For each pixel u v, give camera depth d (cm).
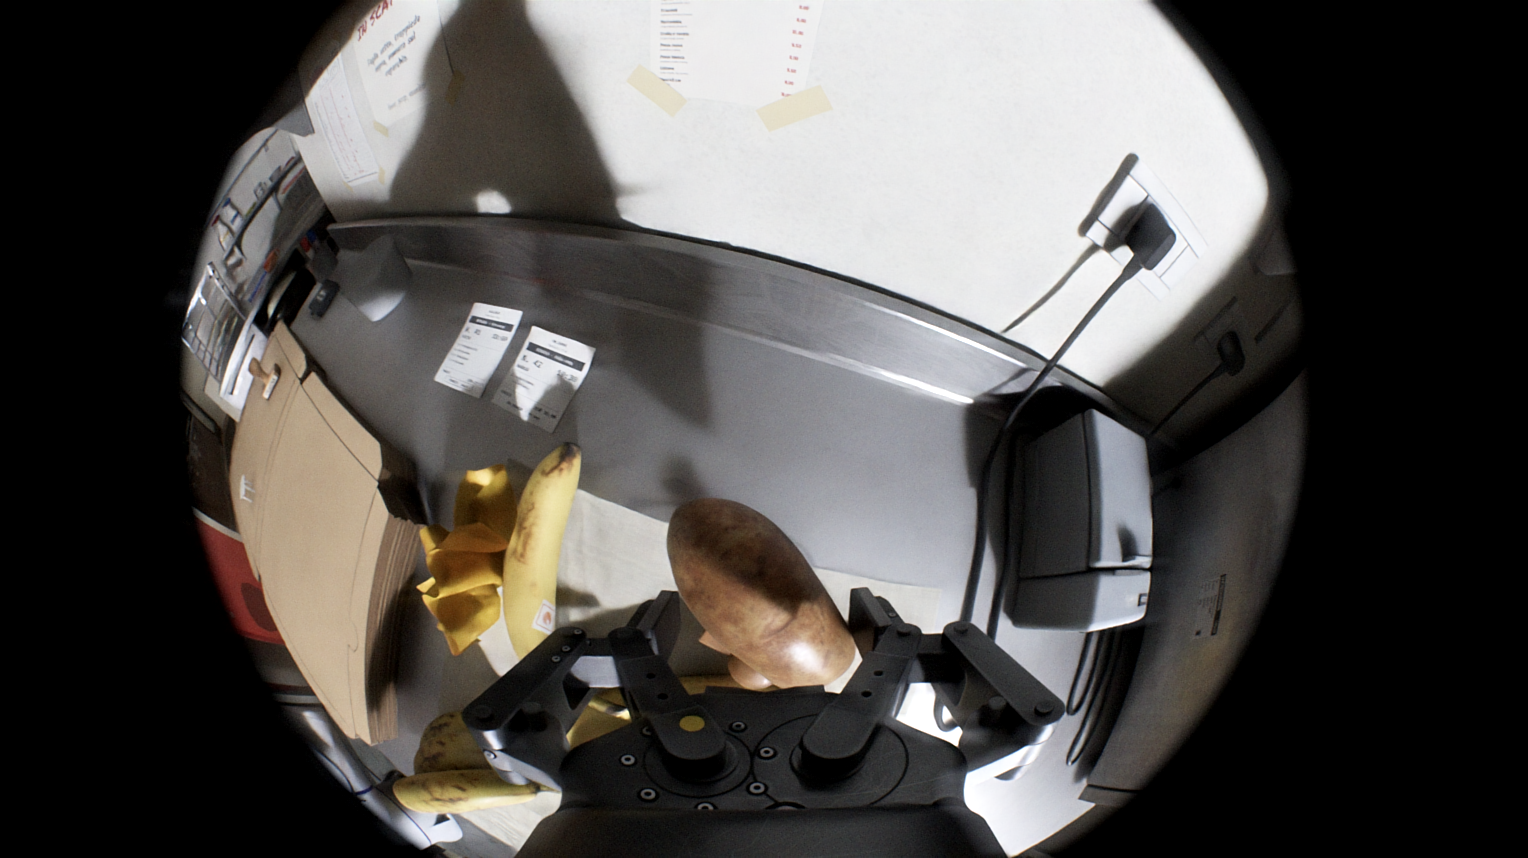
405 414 25.8
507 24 11.0
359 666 9.1
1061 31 5.1
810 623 10.6
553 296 33.4
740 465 27.1
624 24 12.6
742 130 19.1
